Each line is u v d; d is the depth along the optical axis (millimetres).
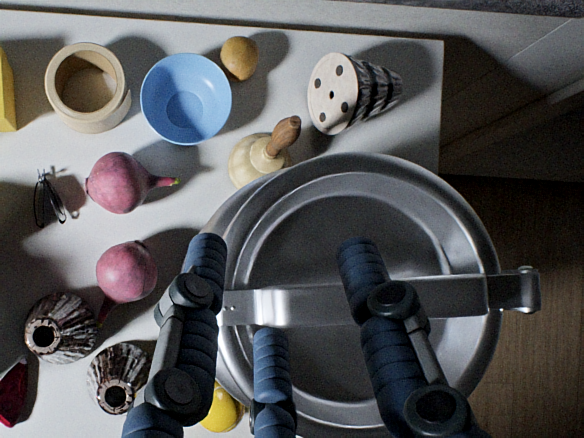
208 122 588
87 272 592
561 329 1366
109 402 507
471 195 1361
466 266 318
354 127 603
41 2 619
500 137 972
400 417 120
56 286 591
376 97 539
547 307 1365
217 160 598
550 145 1007
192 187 597
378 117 604
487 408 1358
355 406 325
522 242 1364
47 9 634
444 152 1102
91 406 591
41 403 589
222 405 533
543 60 696
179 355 135
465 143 1026
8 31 592
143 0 602
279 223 328
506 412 1359
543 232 1366
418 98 606
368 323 146
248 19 632
